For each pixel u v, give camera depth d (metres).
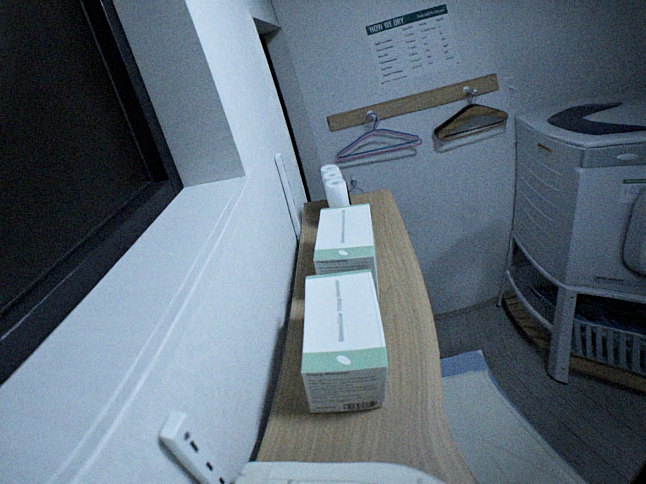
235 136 0.410
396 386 0.256
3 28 0.289
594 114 0.729
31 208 0.279
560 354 0.836
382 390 0.235
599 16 0.776
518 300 1.097
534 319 0.980
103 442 0.125
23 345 0.208
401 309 0.354
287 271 0.535
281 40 1.446
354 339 0.271
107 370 0.175
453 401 0.527
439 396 0.205
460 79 1.159
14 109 0.285
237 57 0.545
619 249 0.680
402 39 1.235
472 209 1.297
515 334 1.051
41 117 0.311
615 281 0.710
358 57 1.356
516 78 0.979
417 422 0.194
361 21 1.294
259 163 0.511
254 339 0.341
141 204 0.375
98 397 0.155
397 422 0.210
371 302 0.304
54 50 0.345
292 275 0.564
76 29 0.384
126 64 0.407
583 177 0.655
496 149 1.149
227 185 0.408
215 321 0.270
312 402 0.274
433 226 1.432
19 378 0.187
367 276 0.343
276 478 0.175
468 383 0.542
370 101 1.398
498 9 0.925
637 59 0.781
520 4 0.856
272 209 0.524
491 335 1.135
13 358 0.198
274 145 0.652
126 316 0.222
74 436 0.131
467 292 1.412
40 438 0.133
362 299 0.314
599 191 0.651
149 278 0.262
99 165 0.370
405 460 0.168
